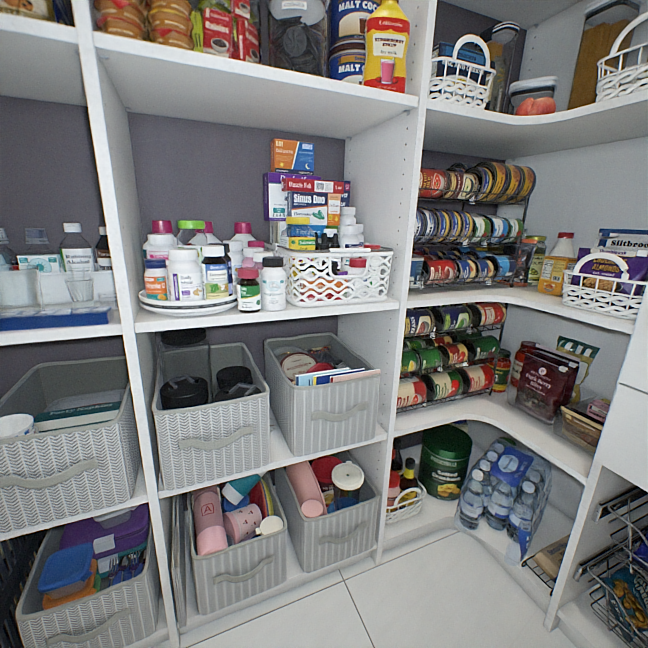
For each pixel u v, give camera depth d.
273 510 1.048
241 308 0.690
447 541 1.169
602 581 0.840
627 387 0.684
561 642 0.894
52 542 0.878
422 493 1.178
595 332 1.047
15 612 0.681
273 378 0.954
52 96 0.710
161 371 0.923
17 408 0.755
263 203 0.980
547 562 0.959
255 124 0.881
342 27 0.724
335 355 1.144
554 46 1.086
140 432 0.667
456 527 1.208
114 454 0.652
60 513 0.643
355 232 0.849
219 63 0.555
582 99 0.920
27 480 0.592
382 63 0.682
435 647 0.876
